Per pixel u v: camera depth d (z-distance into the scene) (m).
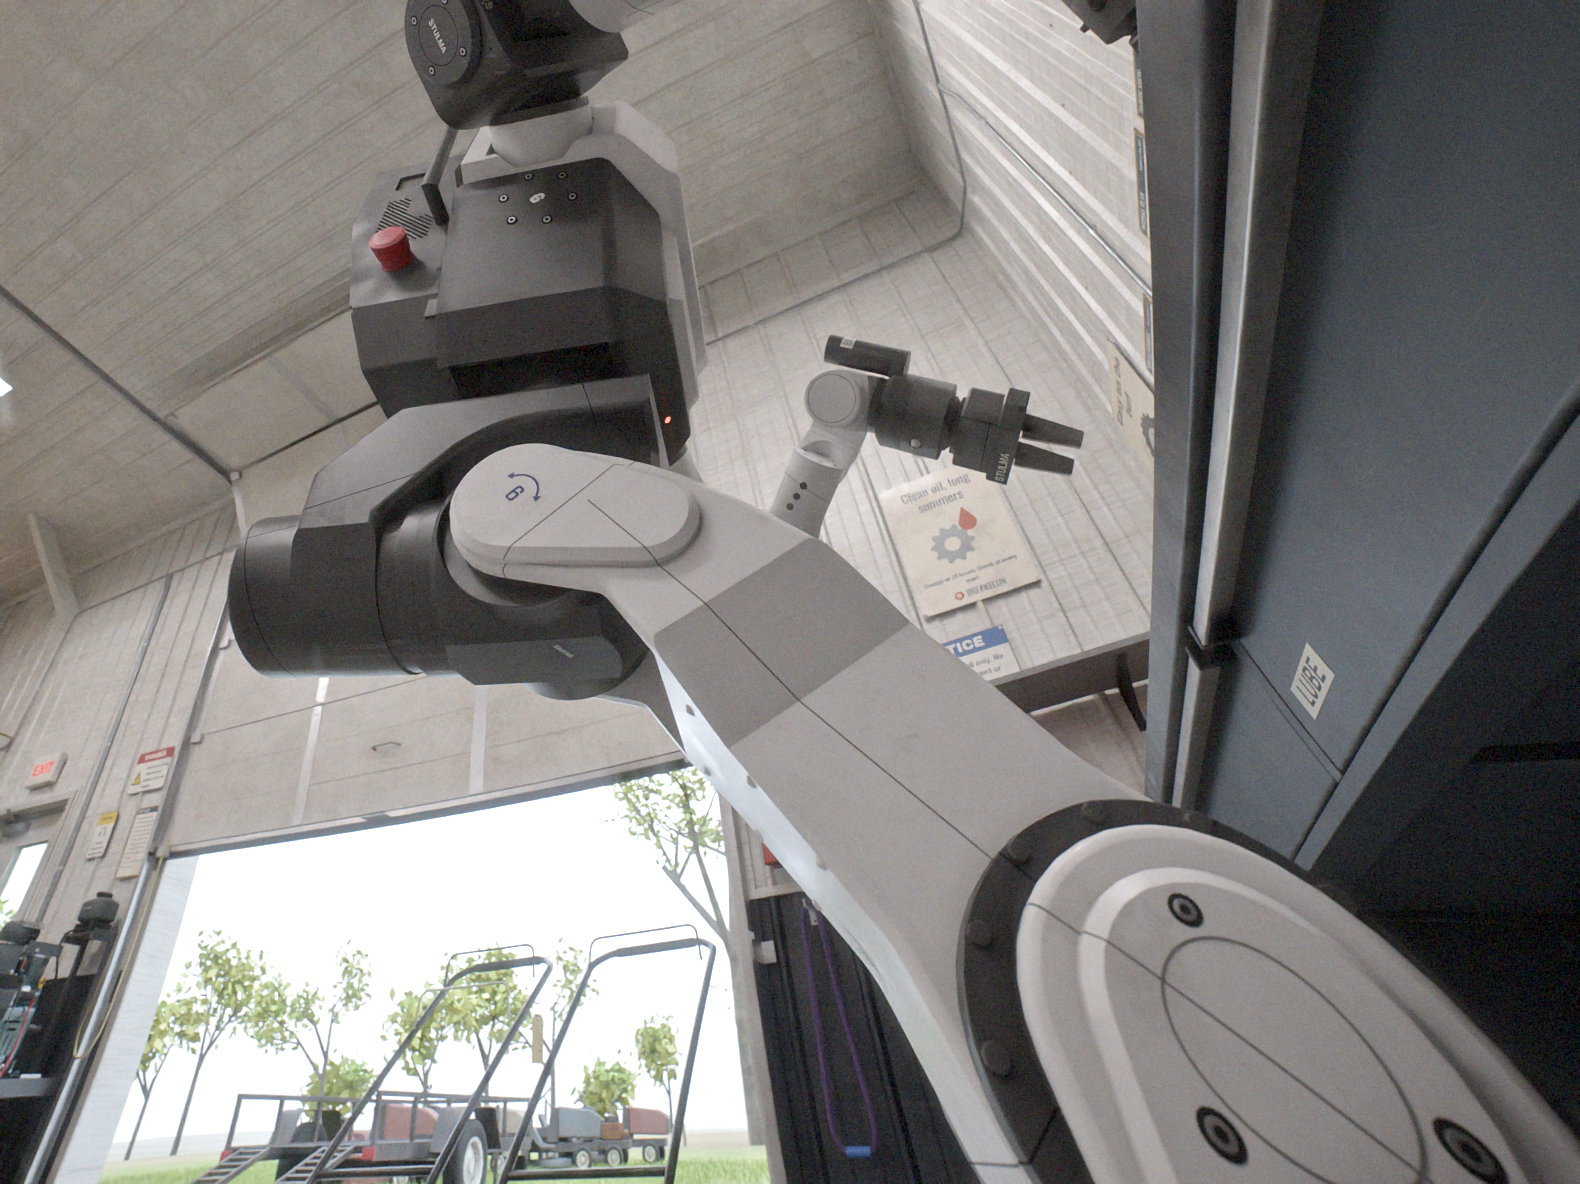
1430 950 0.809
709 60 3.678
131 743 4.470
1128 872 0.231
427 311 0.561
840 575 0.365
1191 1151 0.184
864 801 0.301
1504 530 0.278
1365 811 0.502
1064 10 1.628
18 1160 2.964
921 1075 1.791
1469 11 0.213
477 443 0.503
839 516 3.054
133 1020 3.179
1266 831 0.684
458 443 0.499
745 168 4.077
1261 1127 0.185
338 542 0.465
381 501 0.476
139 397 5.127
